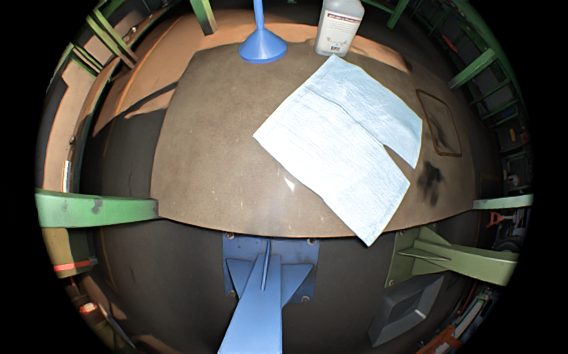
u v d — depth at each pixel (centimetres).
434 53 77.1
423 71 35.8
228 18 67.2
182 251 44.0
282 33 34.5
